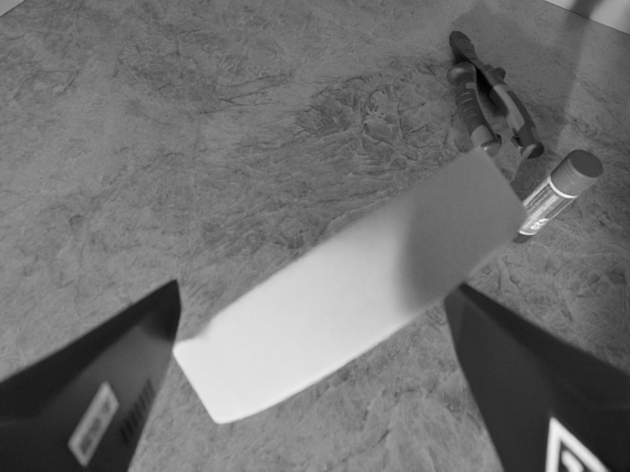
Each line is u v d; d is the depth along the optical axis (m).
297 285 0.097
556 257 0.378
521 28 0.544
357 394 0.295
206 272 0.322
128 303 0.302
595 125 0.473
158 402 0.274
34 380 0.078
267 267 0.331
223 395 0.112
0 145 0.348
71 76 0.394
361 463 0.275
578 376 0.078
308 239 0.349
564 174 0.309
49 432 0.073
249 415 0.279
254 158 0.380
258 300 0.100
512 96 0.438
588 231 0.398
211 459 0.264
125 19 0.442
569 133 0.460
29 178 0.337
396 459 0.279
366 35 0.489
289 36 0.468
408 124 0.430
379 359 0.310
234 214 0.350
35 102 0.374
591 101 0.493
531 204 0.345
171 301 0.117
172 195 0.349
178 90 0.406
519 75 0.496
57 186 0.338
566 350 0.087
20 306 0.290
